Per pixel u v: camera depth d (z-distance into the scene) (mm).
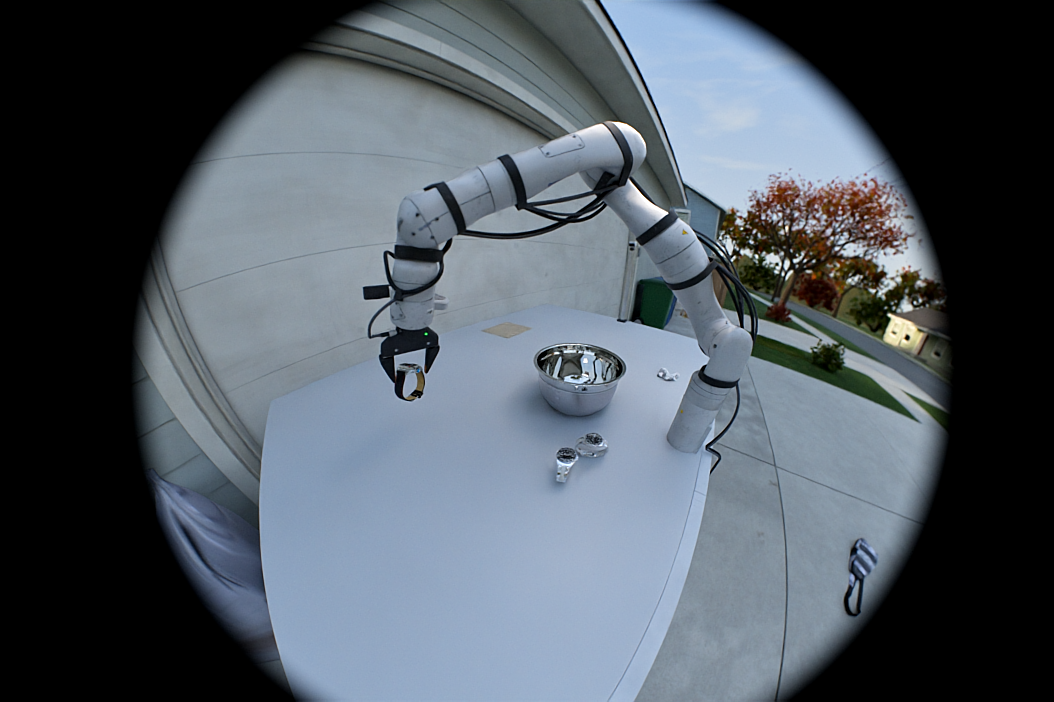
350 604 194
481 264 1434
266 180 390
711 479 1339
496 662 169
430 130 789
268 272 541
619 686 139
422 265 277
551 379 546
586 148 227
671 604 226
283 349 678
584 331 1268
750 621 538
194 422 324
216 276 374
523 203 273
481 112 919
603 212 2500
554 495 413
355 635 159
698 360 978
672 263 323
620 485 430
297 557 223
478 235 316
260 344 587
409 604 219
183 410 288
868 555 467
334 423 540
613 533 340
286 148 387
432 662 157
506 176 229
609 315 3748
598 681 147
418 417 598
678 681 413
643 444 529
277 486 326
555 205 1784
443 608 224
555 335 1196
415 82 586
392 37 313
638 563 289
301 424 515
